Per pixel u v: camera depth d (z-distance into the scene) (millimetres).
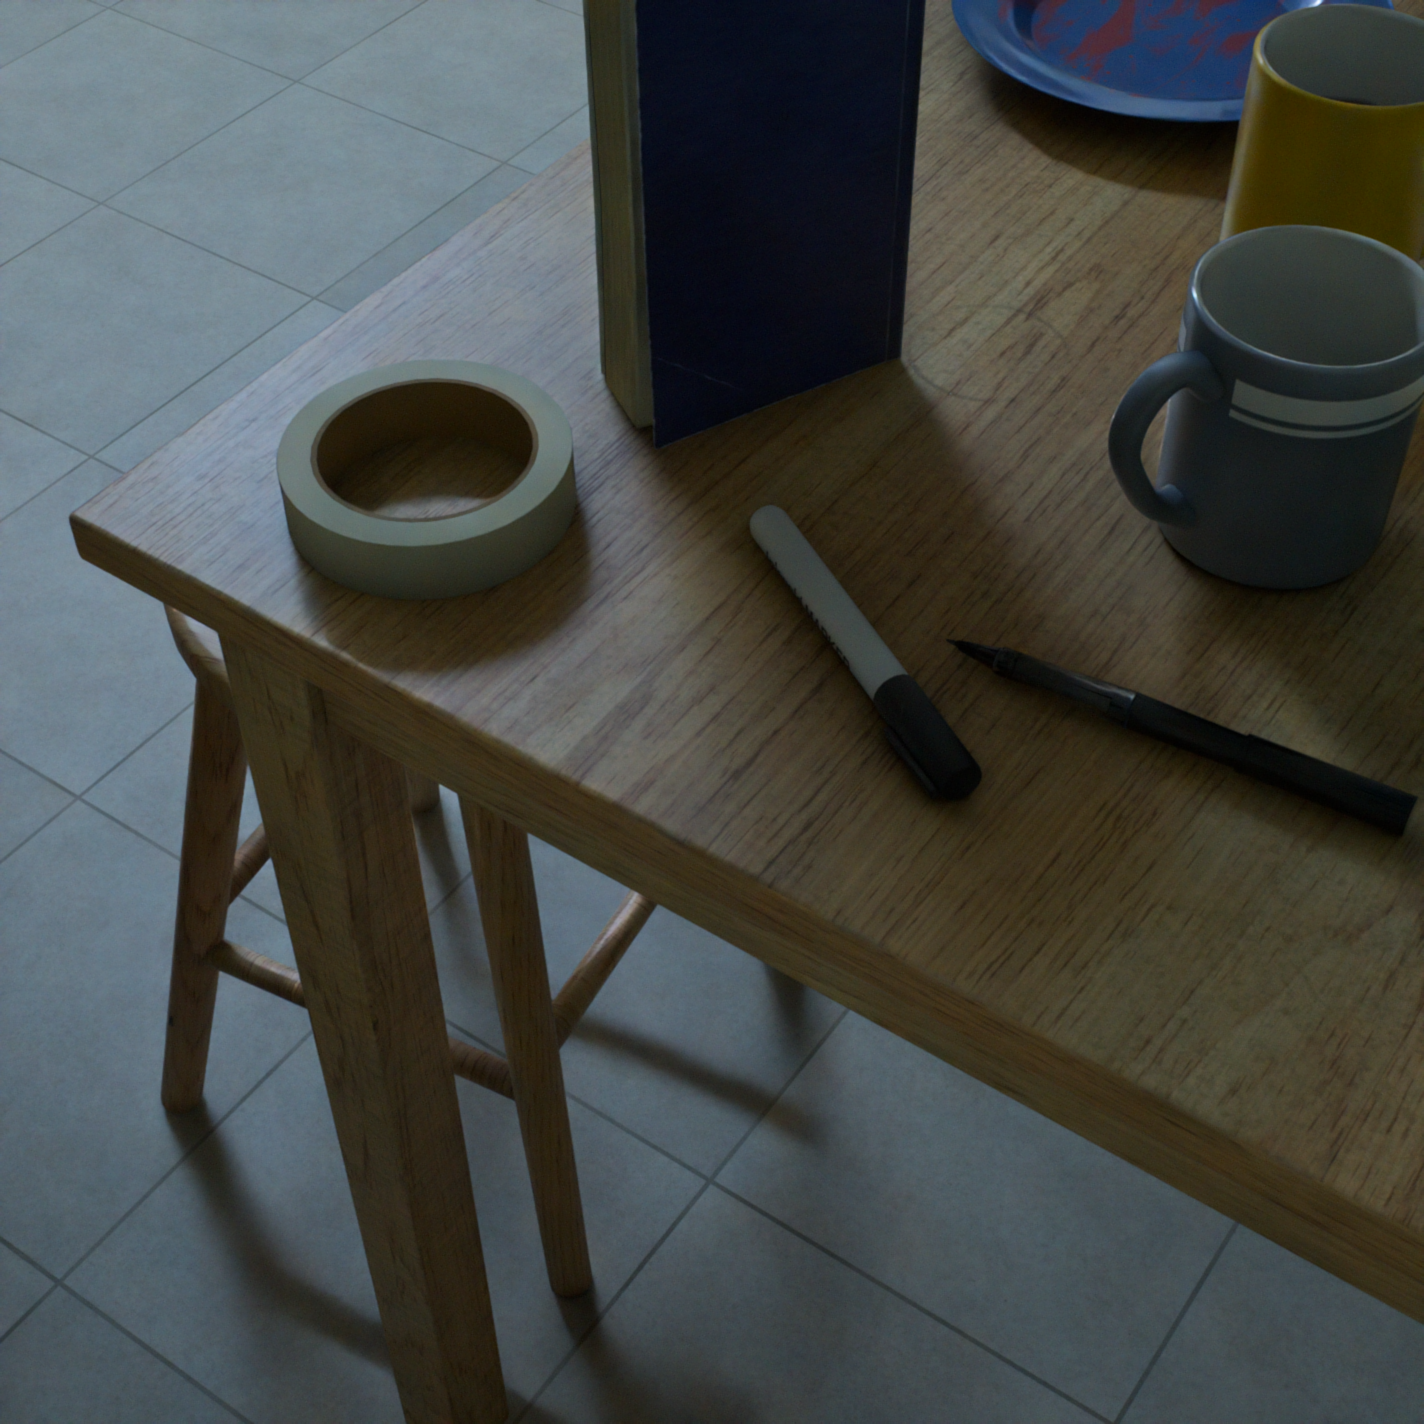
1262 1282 1373
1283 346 752
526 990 1232
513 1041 1253
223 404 815
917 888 647
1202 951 629
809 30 708
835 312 796
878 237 783
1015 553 751
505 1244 1397
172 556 755
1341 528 715
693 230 737
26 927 1584
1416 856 654
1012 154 931
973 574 744
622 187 730
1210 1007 615
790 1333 1352
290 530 756
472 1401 1253
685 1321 1358
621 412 809
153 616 1815
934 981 626
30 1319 1364
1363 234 775
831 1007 1526
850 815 668
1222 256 715
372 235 2208
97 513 771
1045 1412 1314
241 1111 1471
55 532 1891
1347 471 696
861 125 745
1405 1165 579
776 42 704
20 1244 1401
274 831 900
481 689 708
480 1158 1443
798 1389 1326
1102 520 763
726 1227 1404
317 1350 1347
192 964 1366
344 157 2312
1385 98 807
